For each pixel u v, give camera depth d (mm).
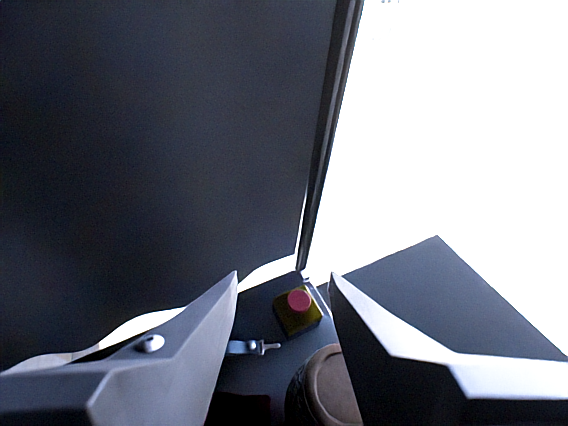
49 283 348
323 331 516
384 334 77
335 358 300
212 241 422
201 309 89
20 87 207
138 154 275
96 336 458
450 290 1673
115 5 197
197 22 236
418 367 58
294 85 328
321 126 346
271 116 347
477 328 1525
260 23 268
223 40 260
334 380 285
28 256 312
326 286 1619
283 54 298
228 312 106
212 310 90
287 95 334
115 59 216
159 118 262
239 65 285
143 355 68
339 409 269
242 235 475
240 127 335
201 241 407
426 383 55
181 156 300
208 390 90
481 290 1692
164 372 63
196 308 90
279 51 294
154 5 210
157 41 224
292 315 476
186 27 232
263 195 444
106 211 309
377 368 77
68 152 251
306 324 473
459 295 1655
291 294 476
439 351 70
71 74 211
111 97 232
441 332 1491
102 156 263
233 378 451
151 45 223
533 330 1548
